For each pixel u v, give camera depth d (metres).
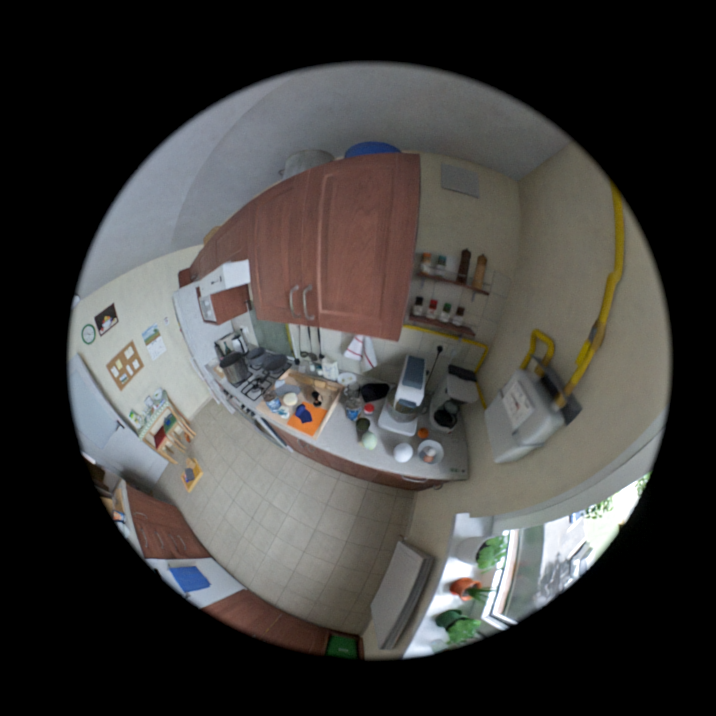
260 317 0.652
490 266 0.473
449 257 0.528
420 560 0.220
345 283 0.449
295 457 1.247
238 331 1.355
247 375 1.009
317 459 1.051
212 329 1.026
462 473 0.503
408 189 0.216
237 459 0.998
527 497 0.126
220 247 0.435
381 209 0.281
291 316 0.588
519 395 0.265
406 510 0.877
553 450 0.134
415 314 0.685
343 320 0.530
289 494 0.893
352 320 0.520
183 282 0.622
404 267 0.371
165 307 0.507
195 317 0.765
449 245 0.497
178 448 0.539
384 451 0.647
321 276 0.459
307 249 0.401
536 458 0.186
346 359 1.067
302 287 0.494
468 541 0.178
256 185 0.293
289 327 0.981
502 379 0.527
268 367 1.062
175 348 0.816
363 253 0.377
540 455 0.176
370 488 1.079
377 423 0.787
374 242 0.349
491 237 0.383
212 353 1.083
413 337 0.825
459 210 0.364
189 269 0.624
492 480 0.333
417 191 0.214
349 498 0.976
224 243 0.416
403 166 0.159
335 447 0.645
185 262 0.562
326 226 0.344
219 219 0.447
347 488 1.061
